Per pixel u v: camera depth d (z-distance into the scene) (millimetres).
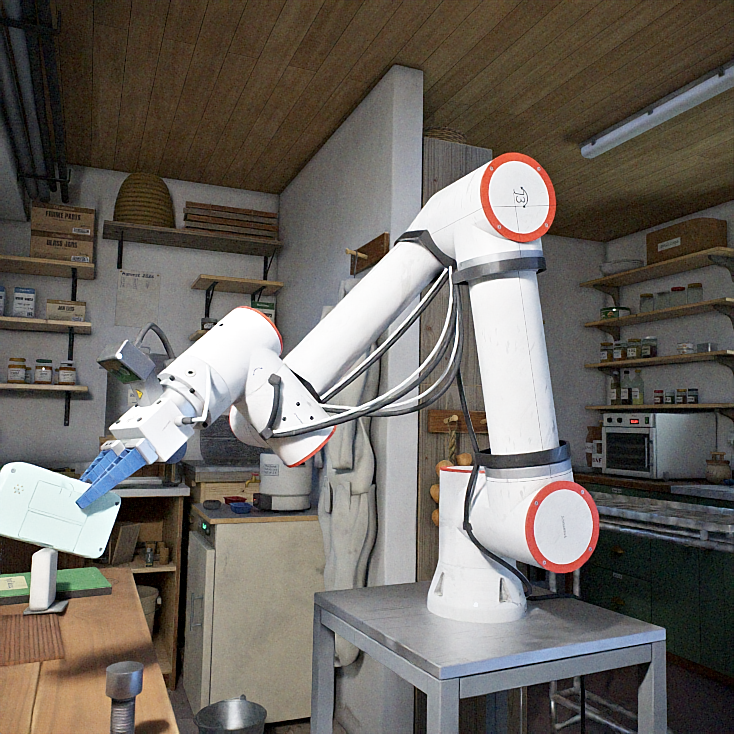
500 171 875
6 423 3352
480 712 2429
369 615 1000
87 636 871
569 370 4643
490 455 905
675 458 3692
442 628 944
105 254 3578
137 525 3046
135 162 3501
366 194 2667
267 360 799
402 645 872
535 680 859
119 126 3071
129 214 3373
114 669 581
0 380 3355
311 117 2939
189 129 3087
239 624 2518
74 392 3471
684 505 2166
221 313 3784
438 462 2434
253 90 2708
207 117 2960
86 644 841
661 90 2639
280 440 809
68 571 1170
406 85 2491
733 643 3047
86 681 724
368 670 2414
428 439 2426
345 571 2322
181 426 712
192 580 2769
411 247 1010
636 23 2205
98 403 3515
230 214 3608
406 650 863
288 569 2601
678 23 2200
